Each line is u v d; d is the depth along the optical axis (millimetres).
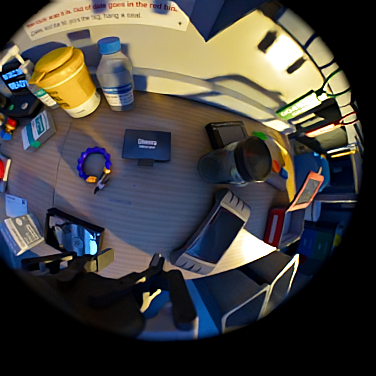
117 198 220
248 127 335
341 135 261
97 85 261
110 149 242
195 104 313
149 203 229
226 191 229
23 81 151
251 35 113
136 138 240
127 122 264
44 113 202
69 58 115
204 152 279
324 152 502
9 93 186
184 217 233
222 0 67
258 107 288
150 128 270
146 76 238
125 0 76
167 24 127
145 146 239
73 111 210
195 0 76
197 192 252
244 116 344
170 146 249
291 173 339
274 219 235
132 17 111
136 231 208
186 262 172
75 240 157
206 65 218
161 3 86
